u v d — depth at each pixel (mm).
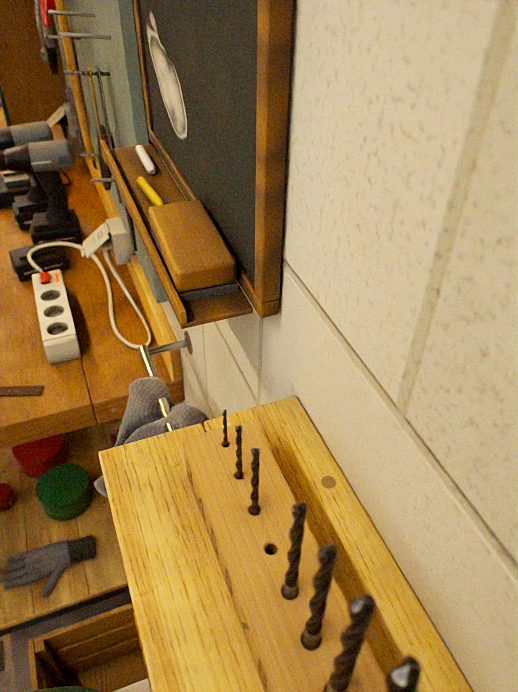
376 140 270
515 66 185
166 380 1033
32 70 1532
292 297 422
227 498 343
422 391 284
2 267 1289
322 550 225
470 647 299
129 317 1164
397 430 318
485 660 288
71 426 1007
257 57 330
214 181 488
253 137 377
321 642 283
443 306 251
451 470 276
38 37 1489
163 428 759
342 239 326
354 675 272
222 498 343
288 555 274
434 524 304
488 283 221
